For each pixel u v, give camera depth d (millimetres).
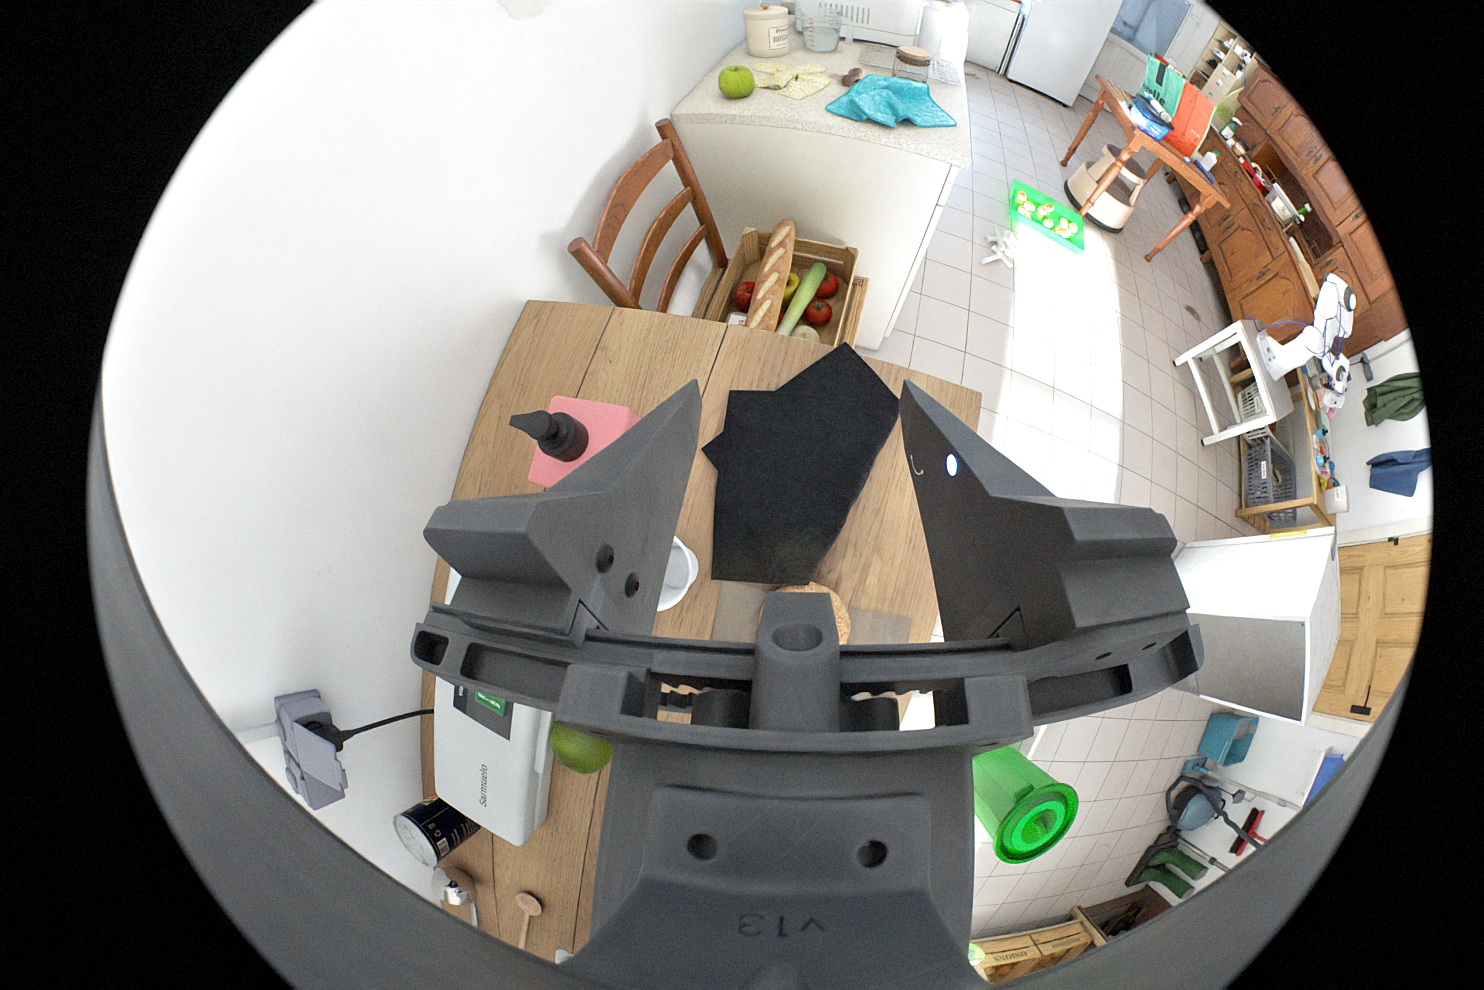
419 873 347
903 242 809
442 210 279
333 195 143
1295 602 411
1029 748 1152
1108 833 1029
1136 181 989
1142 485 1230
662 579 110
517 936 357
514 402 456
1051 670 50
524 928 350
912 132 524
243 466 149
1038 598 56
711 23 474
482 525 56
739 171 717
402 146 181
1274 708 438
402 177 206
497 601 67
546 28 214
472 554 62
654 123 547
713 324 448
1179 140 578
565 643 68
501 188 340
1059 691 59
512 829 312
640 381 446
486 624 67
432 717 415
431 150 217
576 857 380
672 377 443
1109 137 1490
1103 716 1133
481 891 373
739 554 410
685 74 530
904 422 116
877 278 977
